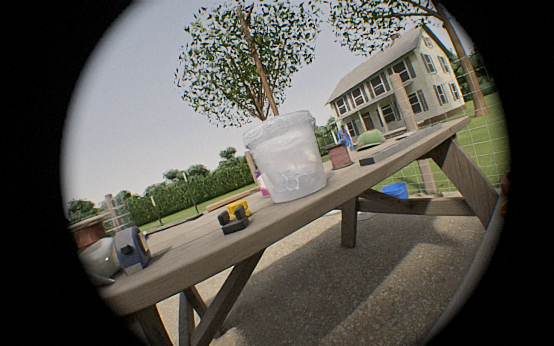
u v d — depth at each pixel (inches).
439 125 32.94
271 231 13.30
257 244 12.74
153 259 13.76
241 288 23.65
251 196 33.88
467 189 29.83
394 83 76.22
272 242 13.22
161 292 9.86
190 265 10.79
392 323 30.38
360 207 55.43
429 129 30.43
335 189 16.39
